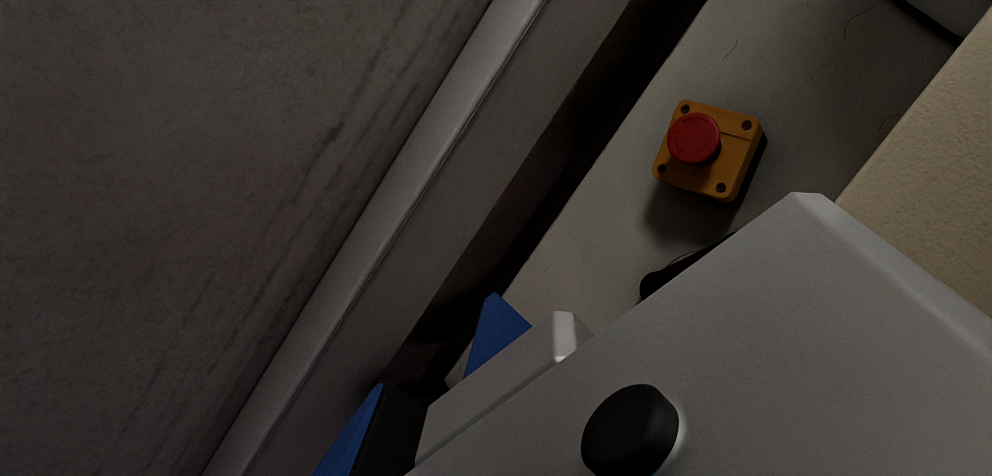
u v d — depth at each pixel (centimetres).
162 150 35.0
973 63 15.8
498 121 47.6
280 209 43.3
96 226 35.0
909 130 16.3
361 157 45.6
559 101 51.6
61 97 30.0
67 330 37.6
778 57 51.1
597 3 47.3
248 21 34.0
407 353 67.0
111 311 38.9
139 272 38.6
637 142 56.5
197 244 40.3
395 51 42.0
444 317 67.8
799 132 49.5
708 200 52.5
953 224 15.6
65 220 33.6
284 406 50.6
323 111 40.9
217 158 37.7
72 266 35.4
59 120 30.5
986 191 15.3
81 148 32.0
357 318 50.2
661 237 54.1
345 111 42.1
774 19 51.7
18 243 32.7
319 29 37.2
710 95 53.6
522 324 8.3
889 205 16.3
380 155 46.8
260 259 44.8
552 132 60.9
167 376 45.3
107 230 35.6
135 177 34.9
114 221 35.6
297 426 53.6
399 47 42.1
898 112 46.1
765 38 51.9
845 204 16.9
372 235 47.8
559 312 6.7
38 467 42.2
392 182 47.5
